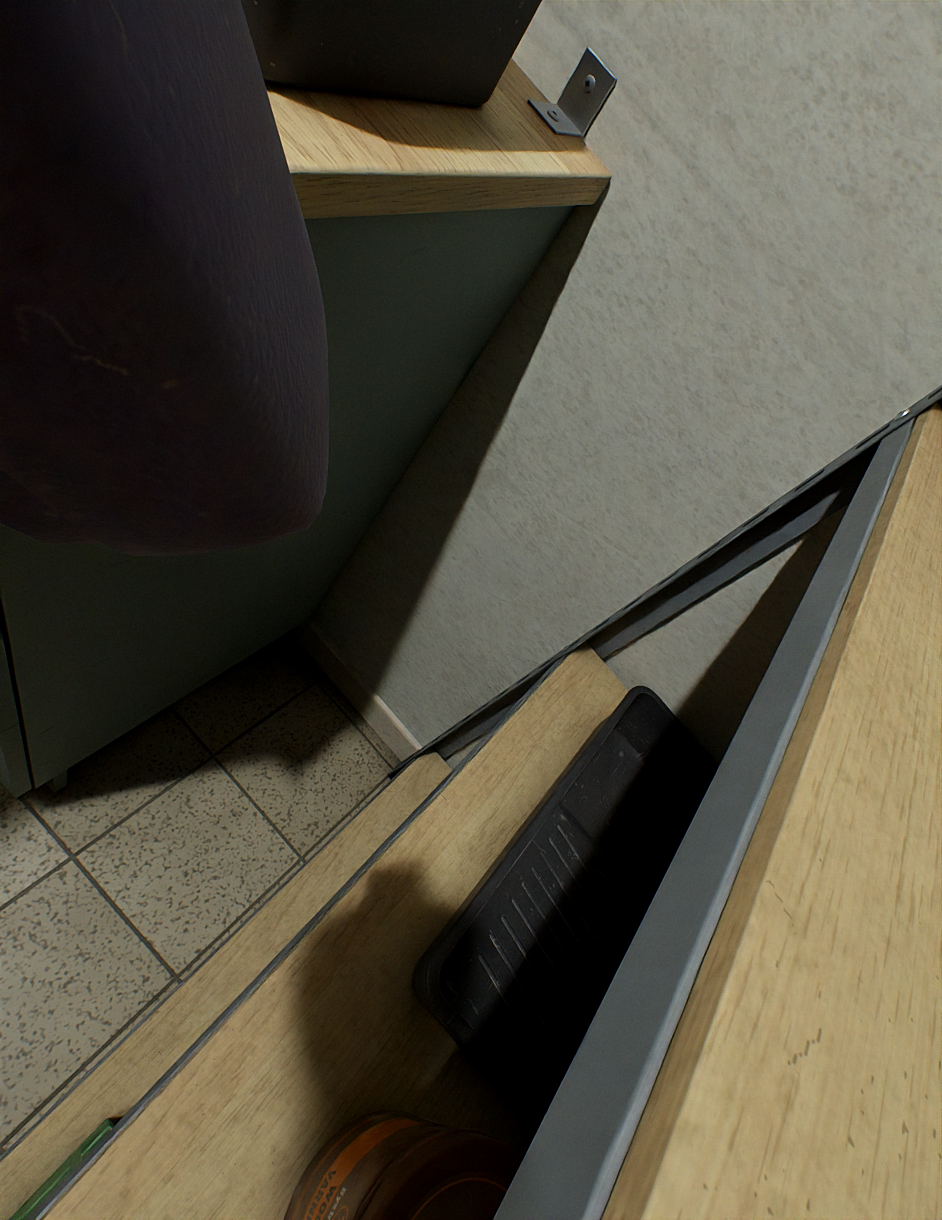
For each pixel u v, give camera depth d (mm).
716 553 547
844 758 160
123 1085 622
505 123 393
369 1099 390
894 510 267
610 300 505
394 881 459
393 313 423
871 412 441
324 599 970
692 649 626
